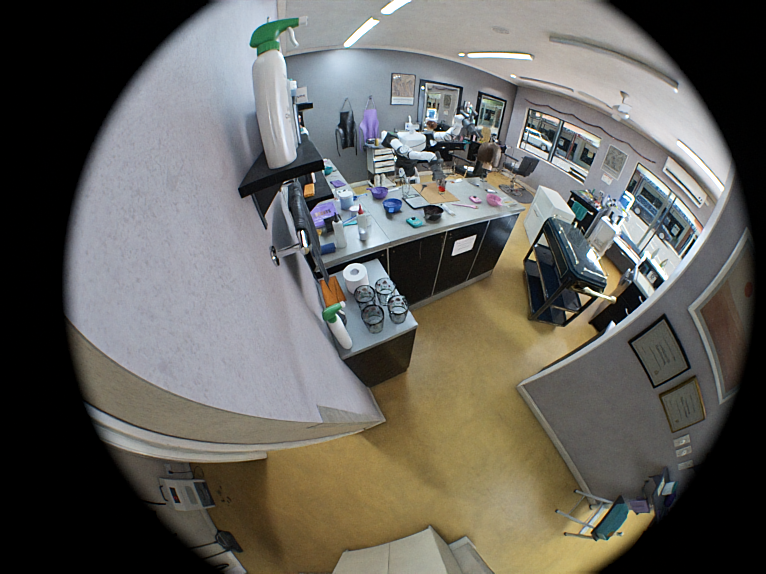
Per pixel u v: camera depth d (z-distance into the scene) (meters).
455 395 1.381
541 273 1.700
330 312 0.584
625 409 0.489
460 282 1.917
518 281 2.160
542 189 2.333
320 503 0.731
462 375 1.486
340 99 2.090
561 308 1.468
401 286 1.464
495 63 1.763
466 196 1.509
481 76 2.433
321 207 1.267
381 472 0.976
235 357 0.111
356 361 0.847
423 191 1.496
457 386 1.428
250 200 0.246
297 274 0.529
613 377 0.594
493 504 0.763
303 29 0.599
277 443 0.265
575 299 1.534
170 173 0.053
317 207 1.268
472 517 0.703
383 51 1.629
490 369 1.516
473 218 1.293
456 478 0.950
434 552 0.352
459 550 0.433
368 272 1.027
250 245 0.219
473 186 1.668
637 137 1.189
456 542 0.532
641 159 1.357
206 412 0.062
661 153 0.873
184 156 0.065
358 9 0.468
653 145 0.953
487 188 1.677
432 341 1.671
